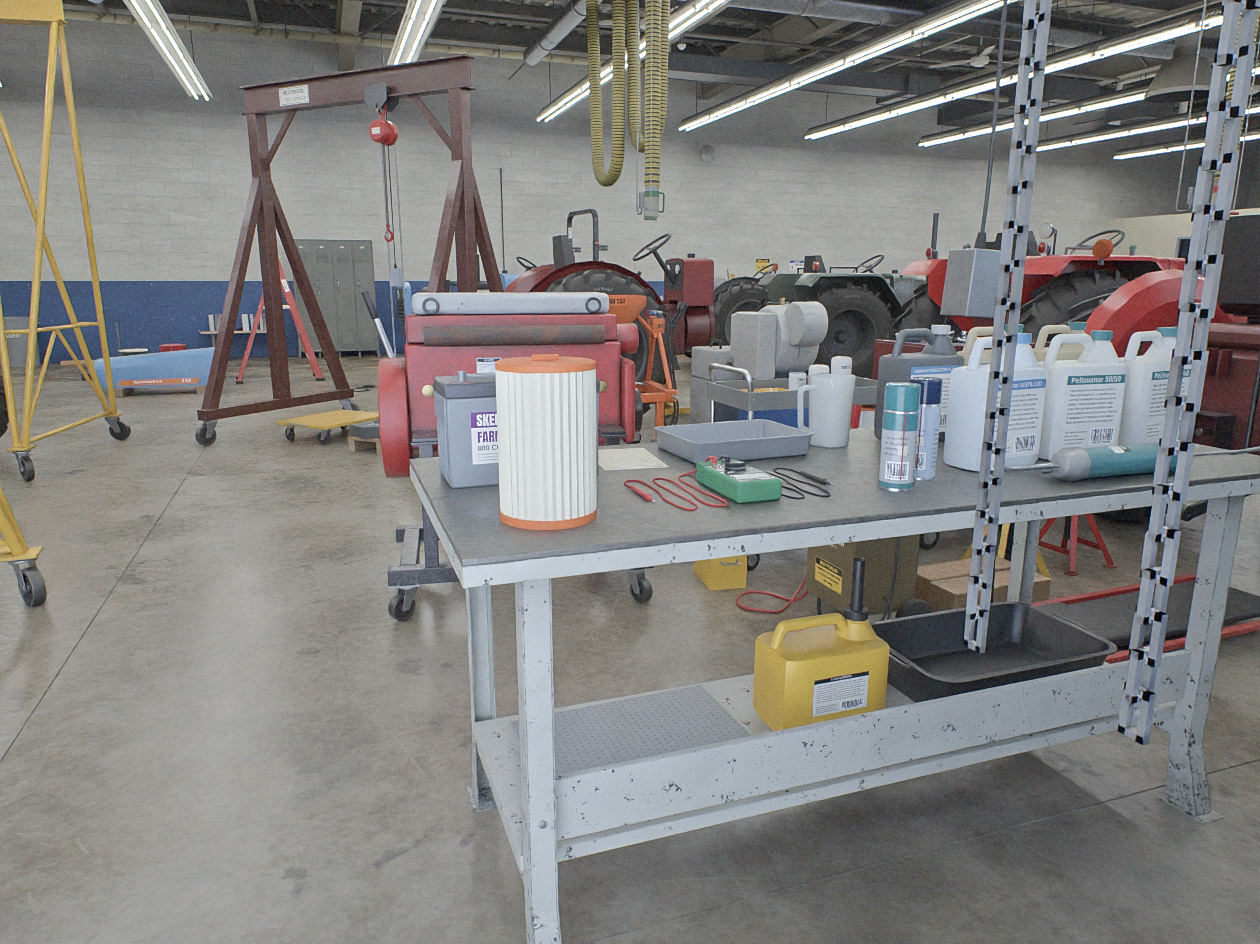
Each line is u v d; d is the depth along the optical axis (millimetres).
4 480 5294
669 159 15251
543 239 14786
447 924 1656
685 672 2718
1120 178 18848
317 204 13453
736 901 1720
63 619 3136
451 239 5669
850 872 1802
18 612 3201
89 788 2096
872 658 1878
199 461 5851
